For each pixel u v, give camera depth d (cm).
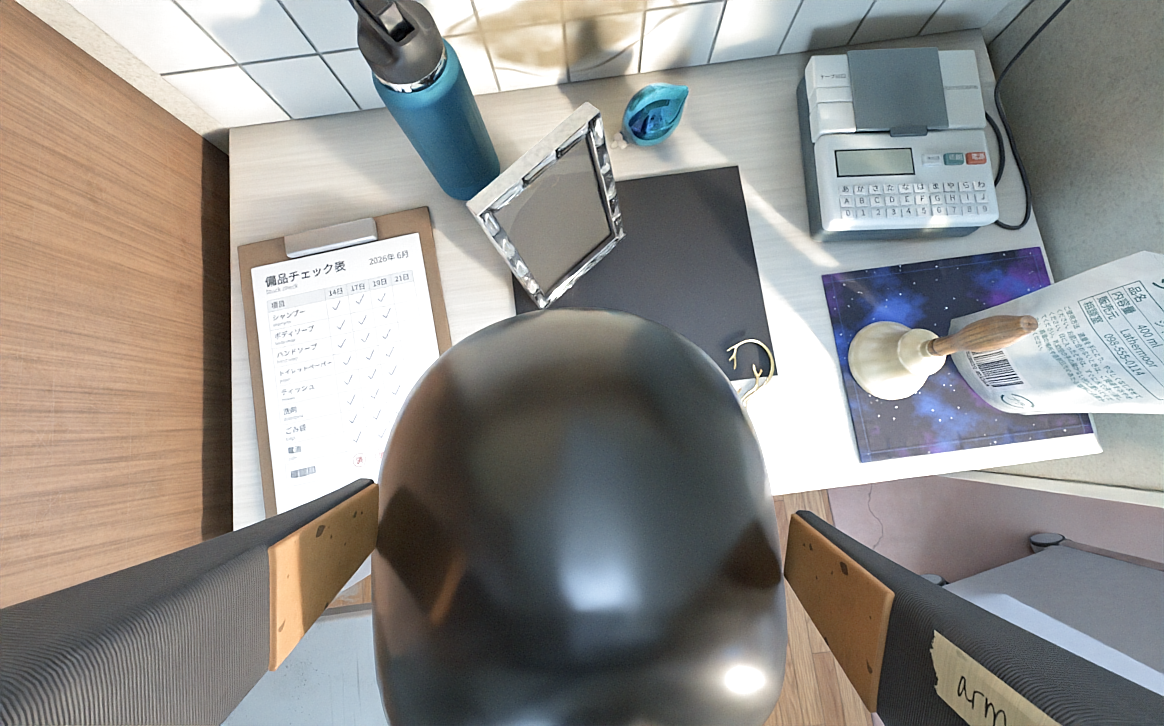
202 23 40.4
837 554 7.9
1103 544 123.6
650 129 47.4
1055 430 45.9
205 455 49.2
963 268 48.5
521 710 6.8
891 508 126.3
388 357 48.3
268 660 6.7
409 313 49.0
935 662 5.7
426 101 35.9
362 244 50.4
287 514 7.4
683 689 7.1
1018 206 49.7
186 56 43.3
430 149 41.3
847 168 45.4
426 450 9.3
